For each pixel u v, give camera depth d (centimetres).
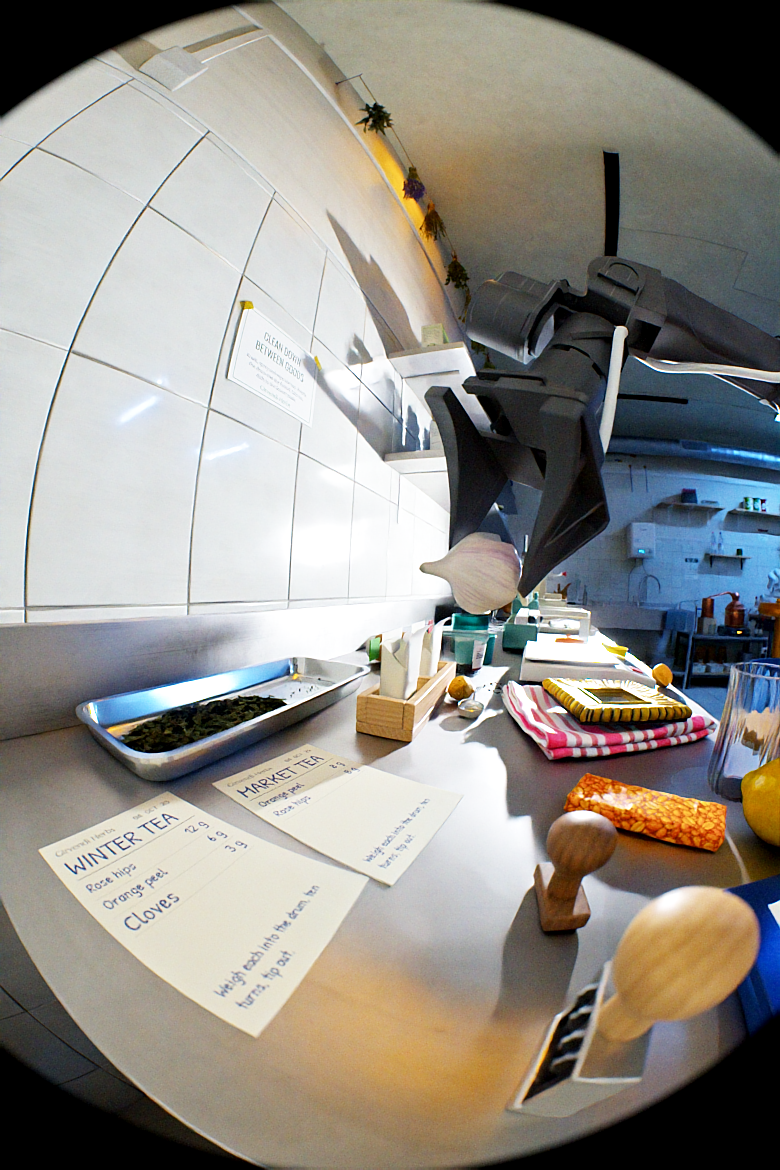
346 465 74.0
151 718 30.7
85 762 20.3
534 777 24.8
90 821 14.3
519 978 7.5
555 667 50.9
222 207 32.6
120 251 22.9
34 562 23.5
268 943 9.6
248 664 48.4
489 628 128.3
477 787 24.1
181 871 12.9
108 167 14.5
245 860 14.9
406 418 104.8
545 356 19.5
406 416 104.8
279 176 39.8
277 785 23.2
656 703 29.6
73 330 22.1
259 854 15.6
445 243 158.9
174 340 33.8
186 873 12.8
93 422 27.3
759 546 295.0
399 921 11.6
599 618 351.3
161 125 15.3
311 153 45.0
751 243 55.6
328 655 67.6
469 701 42.6
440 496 124.4
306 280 54.5
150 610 36.1
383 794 23.1
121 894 9.9
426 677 42.4
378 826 19.3
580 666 49.5
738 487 308.4
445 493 119.6
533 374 16.4
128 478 32.2
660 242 101.1
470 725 37.0
